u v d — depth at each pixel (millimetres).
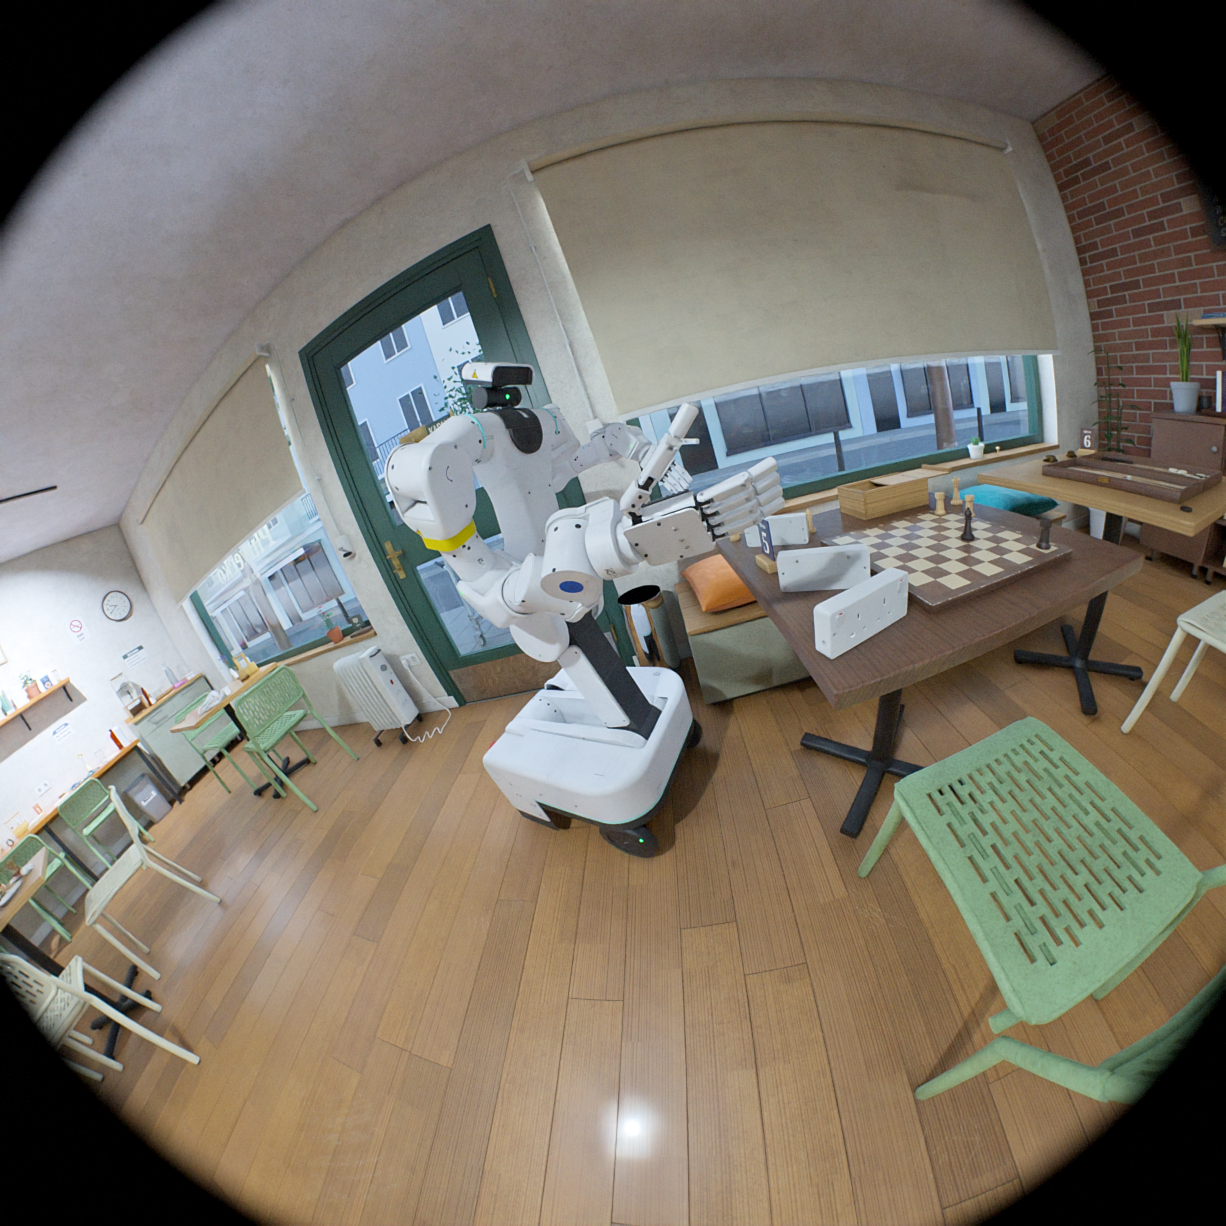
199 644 2145
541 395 1349
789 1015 409
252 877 957
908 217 819
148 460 1422
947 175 649
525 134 816
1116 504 364
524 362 1292
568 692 1180
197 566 1744
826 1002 405
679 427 271
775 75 572
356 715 2195
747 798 978
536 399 1362
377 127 539
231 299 918
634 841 852
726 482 323
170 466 1387
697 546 384
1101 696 577
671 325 1181
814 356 1178
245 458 1421
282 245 843
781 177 842
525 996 570
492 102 623
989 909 222
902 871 584
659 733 885
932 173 668
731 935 621
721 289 1102
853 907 568
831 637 377
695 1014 471
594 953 661
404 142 668
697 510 344
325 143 491
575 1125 275
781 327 1144
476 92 552
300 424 1394
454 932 760
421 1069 374
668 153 839
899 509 742
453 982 610
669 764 906
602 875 879
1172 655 300
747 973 525
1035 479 624
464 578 668
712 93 677
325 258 1026
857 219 878
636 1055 410
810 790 916
